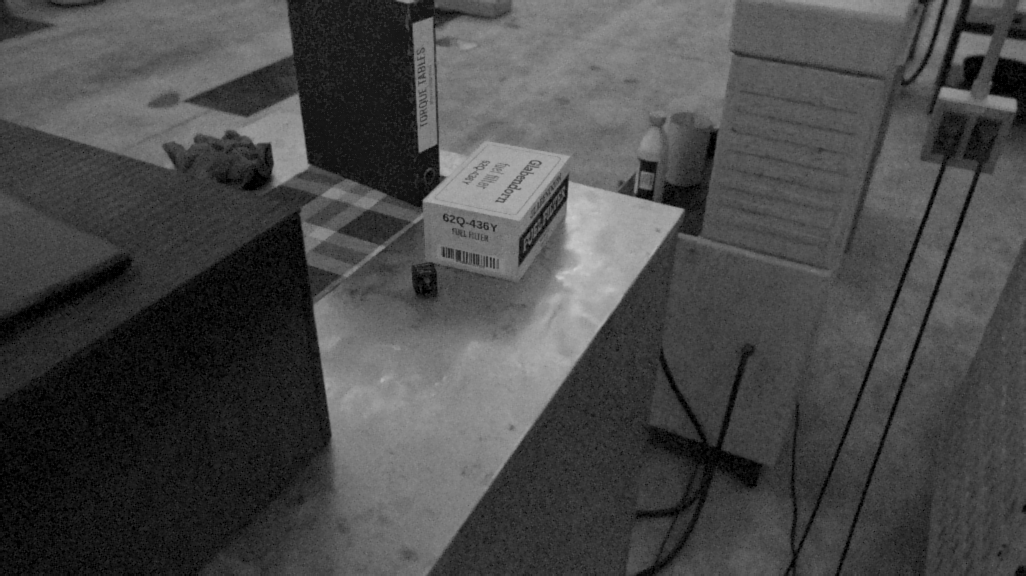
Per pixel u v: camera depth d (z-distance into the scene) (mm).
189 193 665
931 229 3566
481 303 985
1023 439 1399
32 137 748
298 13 1146
